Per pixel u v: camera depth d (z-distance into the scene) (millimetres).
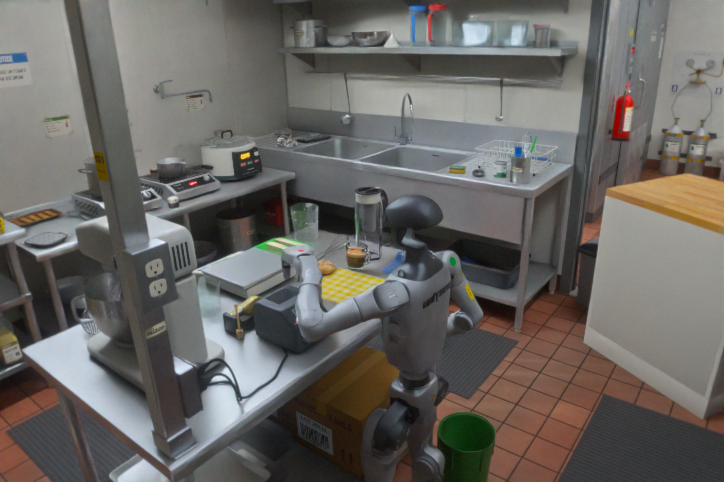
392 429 1460
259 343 1504
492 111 3548
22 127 3020
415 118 3892
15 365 2601
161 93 3616
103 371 1391
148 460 1132
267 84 4438
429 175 3187
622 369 2810
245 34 4149
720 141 6096
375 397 1906
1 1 2792
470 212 3102
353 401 1888
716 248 2224
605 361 2884
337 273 1918
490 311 3436
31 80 3001
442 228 4089
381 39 3704
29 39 2947
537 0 3148
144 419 1212
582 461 2214
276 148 4007
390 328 1406
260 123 4468
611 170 5057
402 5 3700
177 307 1259
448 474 1994
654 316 2579
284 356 1441
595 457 2233
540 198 3534
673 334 2494
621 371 2794
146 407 1252
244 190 3510
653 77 5576
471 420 2099
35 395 2725
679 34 6010
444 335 1508
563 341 3085
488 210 3026
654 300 2563
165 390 1051
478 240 3928
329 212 4774
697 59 5969
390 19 3793
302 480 1898
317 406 1915
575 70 3145
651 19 4951
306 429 2007
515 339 3120
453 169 3187
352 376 2025
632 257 2642
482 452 1910
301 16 4273
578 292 3462
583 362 2884
